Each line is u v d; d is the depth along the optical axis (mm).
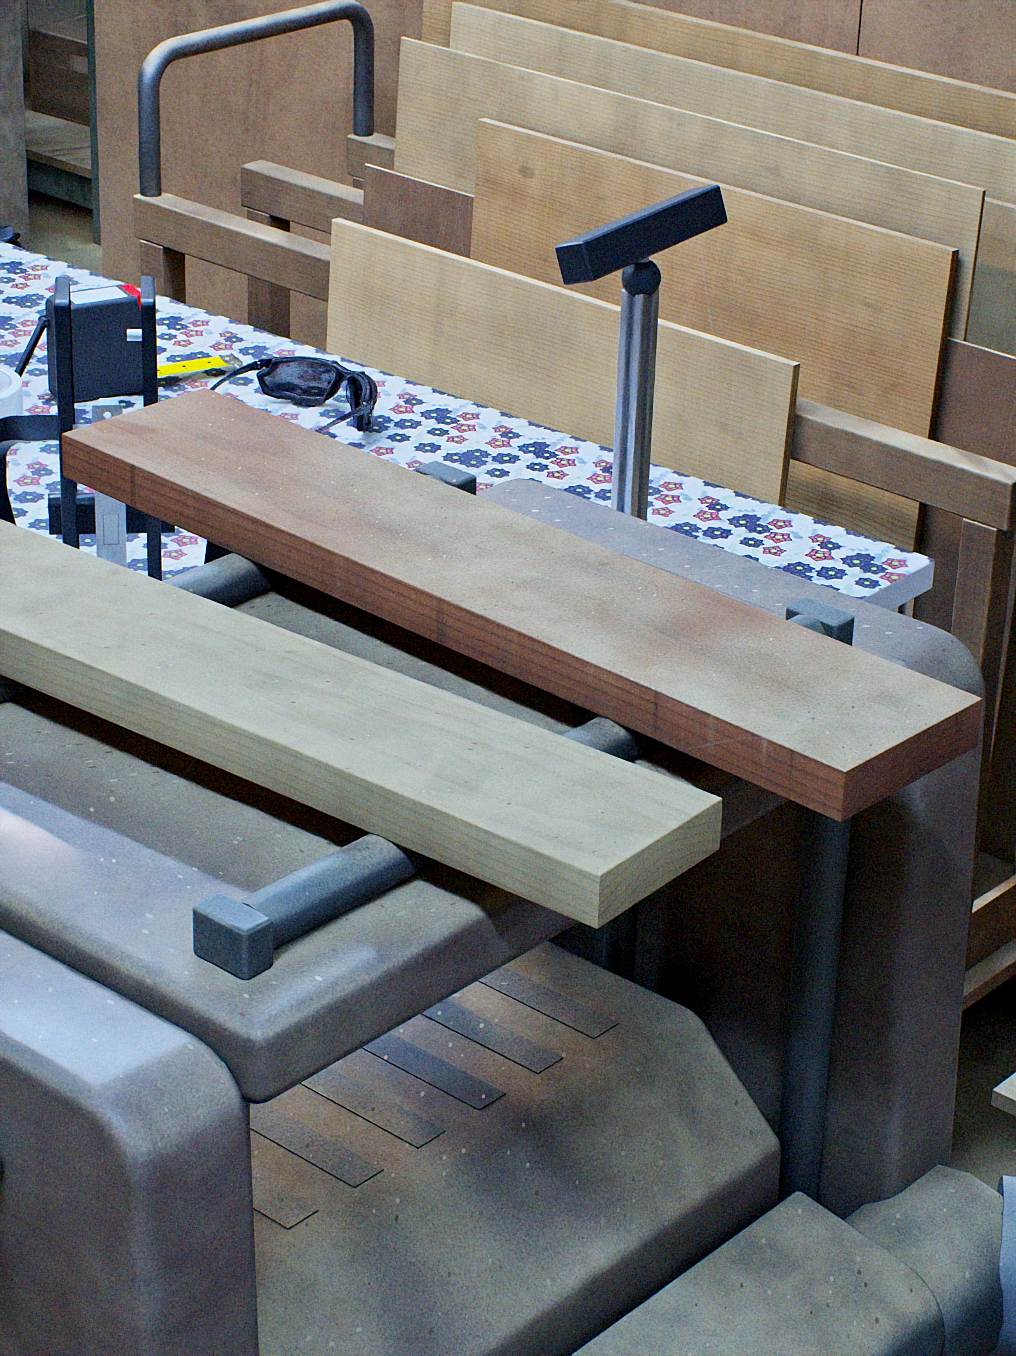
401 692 1193
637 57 3335
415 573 1293
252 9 3842
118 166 4110
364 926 1117
